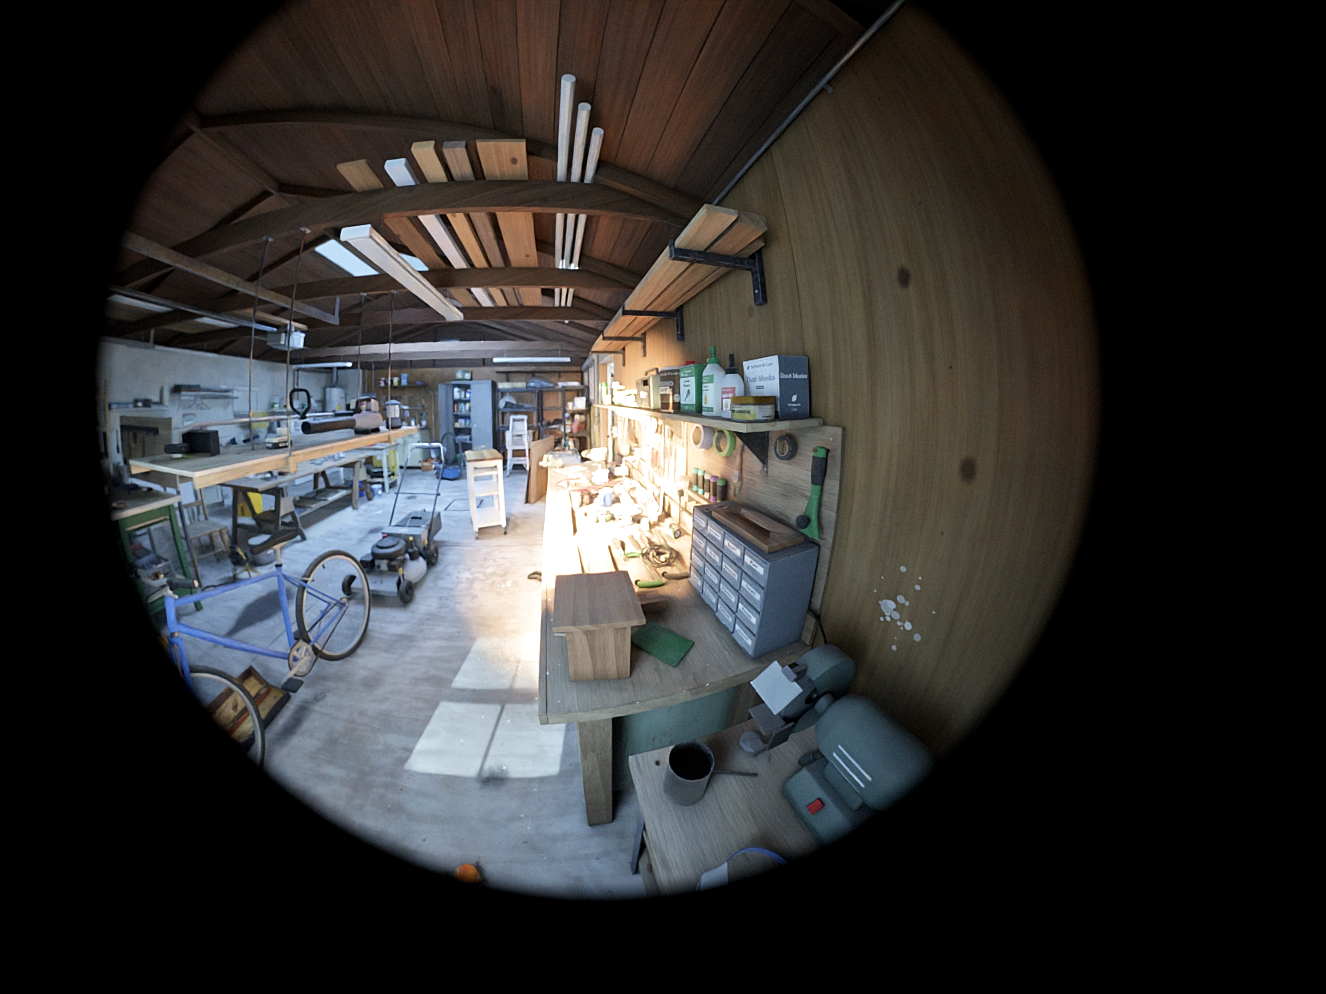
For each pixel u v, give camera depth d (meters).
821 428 0.604
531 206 1.057
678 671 0.530
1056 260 0.134
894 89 0.283
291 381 4.484
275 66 0.515
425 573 2.140
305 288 1.629
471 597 1.902
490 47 0.609
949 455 0.319
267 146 1.042
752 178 0.780
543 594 0.850
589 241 1.744
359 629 1.284
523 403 6.615
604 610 0.533
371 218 0.964
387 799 0.438
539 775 0.687
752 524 0.687
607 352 2.551
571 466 2.651
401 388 6.146
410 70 0.687
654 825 0.213
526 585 2.118
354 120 0.873
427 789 0.534
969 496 0.276
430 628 1.509
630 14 0.464
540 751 0.801
